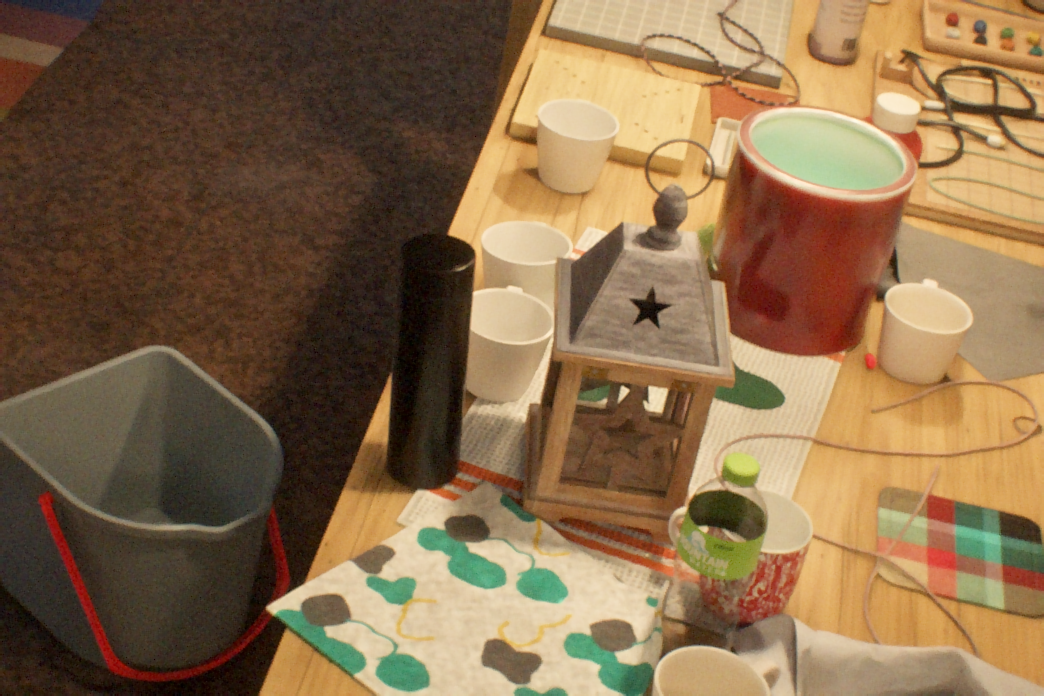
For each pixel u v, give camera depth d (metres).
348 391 3.187
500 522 1.791
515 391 1.937
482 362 1.910
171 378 2.761
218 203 3.581
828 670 1.633
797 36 2.752
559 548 1.774
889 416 2.037
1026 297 2.227
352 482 1.814
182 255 3.427
